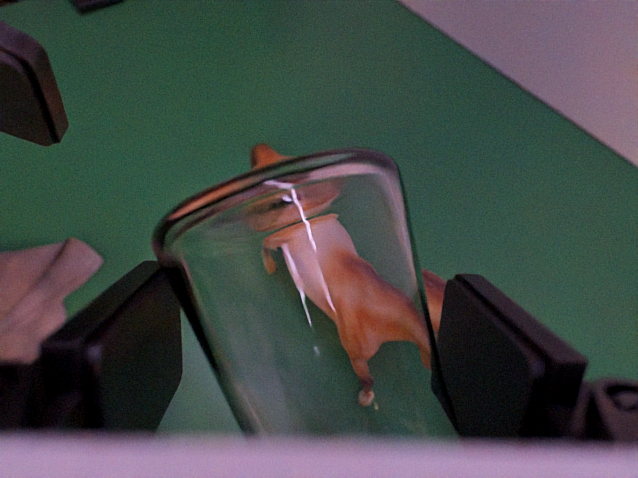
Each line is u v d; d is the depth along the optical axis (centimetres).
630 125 42.4
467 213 39.2
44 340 5.4
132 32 49.5
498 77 50.1
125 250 34.7
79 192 37.3
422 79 48.9
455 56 51.6
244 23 52.0
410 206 39.2
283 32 51.6
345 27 53.1
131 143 40.7
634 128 42.3
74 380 5.5
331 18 53.9
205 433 28.1
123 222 36.1
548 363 5.8
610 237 39.0
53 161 38.9
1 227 35.0
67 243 34.1
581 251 37.9
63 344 5.4
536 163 43.2
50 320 31.1
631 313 35.1
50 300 31.6
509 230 38.6
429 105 46.6
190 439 27.9
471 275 9.1
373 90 47.2
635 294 36.0
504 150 43.8
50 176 38.0
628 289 36.2
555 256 37.5
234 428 28.4
